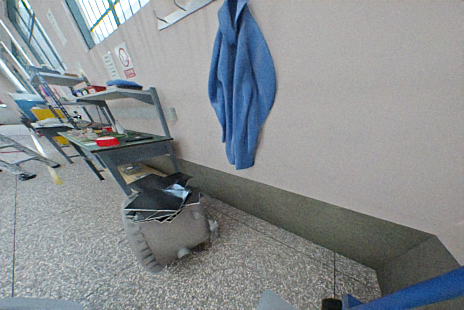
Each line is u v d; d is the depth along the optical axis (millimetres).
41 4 1304
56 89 2739
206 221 695
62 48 1553
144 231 542
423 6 311
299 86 514
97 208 1181
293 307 589
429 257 499
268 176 821
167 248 571
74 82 1576
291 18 436
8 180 1637
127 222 534
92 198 1315
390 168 488
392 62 373
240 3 439
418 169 450
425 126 397
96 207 1193
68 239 894
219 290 645
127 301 605
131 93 813
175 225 601
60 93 2722
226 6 460
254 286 661
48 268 729
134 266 742
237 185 1026
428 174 443
